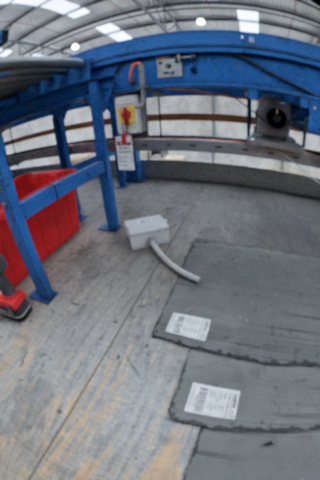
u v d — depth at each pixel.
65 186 0.714
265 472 0.275
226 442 0.353
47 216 0.877
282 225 1.042
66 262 0.900
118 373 0.513
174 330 0.604
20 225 0.561
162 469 0.320
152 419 0.415
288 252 0.859
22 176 1.073
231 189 1.463
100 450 0.355
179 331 0.599
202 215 1.158
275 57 0.491
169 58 0.624
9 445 0.329
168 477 0.304
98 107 0.757
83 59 0.678
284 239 0.939
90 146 0.968
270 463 0.290
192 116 1.272
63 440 0.366
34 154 1.098
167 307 0.677
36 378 0.493
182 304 0.680
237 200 1.306
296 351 0.496
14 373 0.498
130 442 0.372
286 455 0.294
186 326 0.610
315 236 0.947
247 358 0.507
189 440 0.370
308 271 0.746
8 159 1.184
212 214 1.163
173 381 0.489
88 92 0.795
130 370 0.519
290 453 0.295
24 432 0.367
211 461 0.322
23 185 1.093
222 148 0.786
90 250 0.959
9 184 0.496
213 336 0.572
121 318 0.656
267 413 0.386
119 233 1.059
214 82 0.635
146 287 0.757
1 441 0.332
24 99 0.809
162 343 0.579
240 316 0.619
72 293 0.752
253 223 1.068
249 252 0.869
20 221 0.558
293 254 0.840
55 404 0.439
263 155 0.741
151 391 0.471
